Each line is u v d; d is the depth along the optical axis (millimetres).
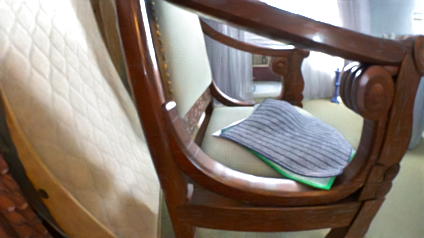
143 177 610
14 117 195
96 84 552
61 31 397
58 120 312
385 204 483
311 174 252
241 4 157
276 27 158
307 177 249
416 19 1117
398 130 153
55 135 287
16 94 205
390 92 144
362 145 201
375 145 175
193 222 287
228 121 492
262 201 242
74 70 435
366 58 144
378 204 195
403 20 1396
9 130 198
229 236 549
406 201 431
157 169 249
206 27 597
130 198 458
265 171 293
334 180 225
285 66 620
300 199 228
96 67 596
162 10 231
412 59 117
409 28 1331
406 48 118
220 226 278
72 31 465
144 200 529
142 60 197
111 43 977
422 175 509
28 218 178
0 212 124
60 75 361
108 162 443
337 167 258
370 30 2241
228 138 377
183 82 283
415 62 115
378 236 364
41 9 299
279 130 376
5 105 180
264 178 262
